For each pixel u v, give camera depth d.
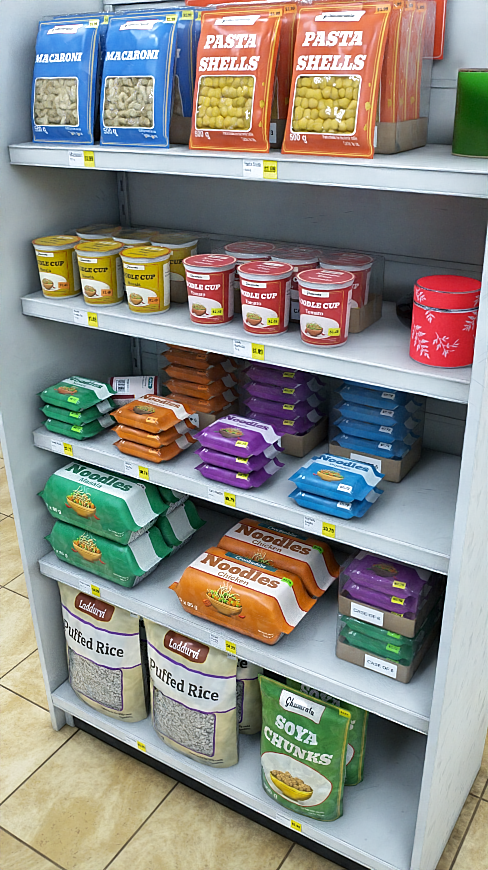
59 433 1.580
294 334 1.271
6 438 1.554
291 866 1.573
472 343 1.118
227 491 1.375
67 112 1.335
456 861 1.574
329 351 1.197
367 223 1.408
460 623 1.184
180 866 1.576
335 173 1.088
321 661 1.410
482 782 1.749
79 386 1.571
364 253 1.431
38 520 1.685
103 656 1.692
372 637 1.360
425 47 1.227
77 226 1.592
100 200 1.633
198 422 1.582
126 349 1.816
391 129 1.130
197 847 1.616
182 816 1.685
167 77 1.234
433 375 1.104
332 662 1.407
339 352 1.192
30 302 1.492
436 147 1.231
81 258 1.396
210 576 1.468
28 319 1.534
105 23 1.329
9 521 2.785
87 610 1.698
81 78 1.308
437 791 1.358
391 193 1.362
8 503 2.899
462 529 1.072
